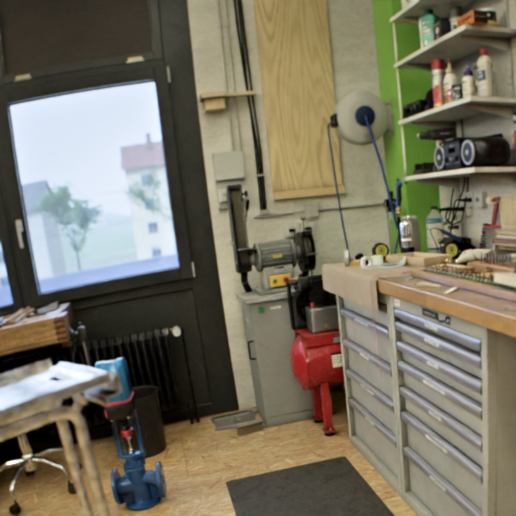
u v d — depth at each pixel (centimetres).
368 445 294.1
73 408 120.4
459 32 208.4
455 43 225.6
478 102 220.2
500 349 160.9
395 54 265.9
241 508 257.7
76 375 123.4
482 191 273.8
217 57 297.6
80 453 338.5
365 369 273.6
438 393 202.3
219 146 318.1
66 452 132.3
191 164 317.1
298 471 287.4
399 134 299.2
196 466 305.0
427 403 210.0
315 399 339.6
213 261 342.5
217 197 326.5
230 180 325.3
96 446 346.6
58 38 268.4
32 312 309.8
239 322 361.3
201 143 314.2
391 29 274.8
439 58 252.8
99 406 338.4
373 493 260.8
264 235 346.3
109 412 243.2
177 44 287.8
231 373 371.5
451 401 193.8
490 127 252.2
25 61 267.3
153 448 321.4
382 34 286.0
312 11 300.7
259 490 272.4
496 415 168.4
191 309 351.1
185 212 326.5
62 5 261.5
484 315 152.1
